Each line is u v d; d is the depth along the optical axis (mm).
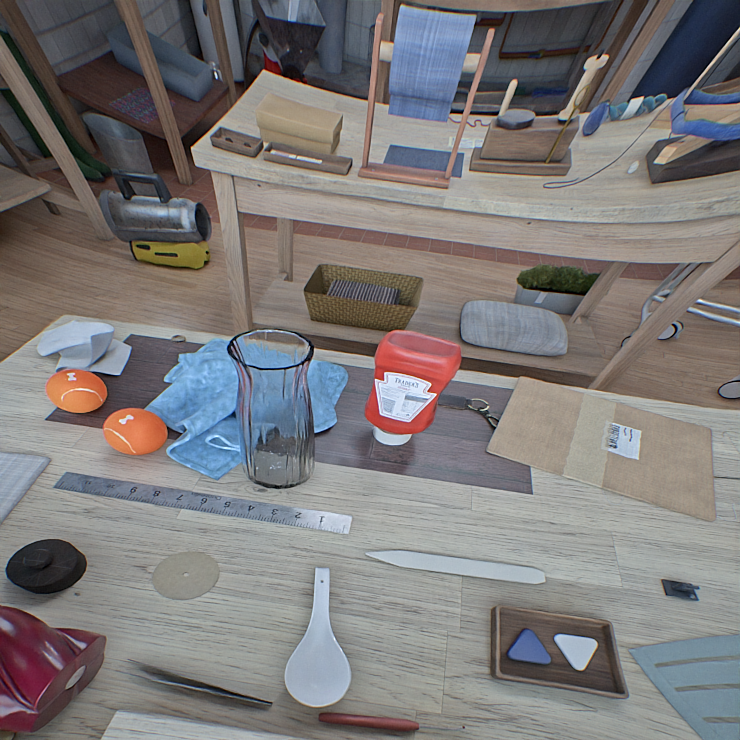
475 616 422
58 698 315
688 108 1395
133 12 2968
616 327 2503
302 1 3643
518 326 1819
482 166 1389
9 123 3095
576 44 4774
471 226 1351
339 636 399
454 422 606
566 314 2555
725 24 4395
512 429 595
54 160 2785
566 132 1352
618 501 535
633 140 1537
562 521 507
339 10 4514
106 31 3680
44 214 2789
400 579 442
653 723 374
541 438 592
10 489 471
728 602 455
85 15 3783
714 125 1248
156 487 492
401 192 1269
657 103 1636
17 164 2930
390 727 345
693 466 581
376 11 4772
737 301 2755
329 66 4659
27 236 2594
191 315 2218
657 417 646
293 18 3701
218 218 3085
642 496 538
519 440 584
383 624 410
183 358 614
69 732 336
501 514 507
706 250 1355
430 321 1995
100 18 3905
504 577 449
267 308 1957
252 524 471
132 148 2871
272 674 373
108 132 2989
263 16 3461
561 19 4716
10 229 2609
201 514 474
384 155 1438
